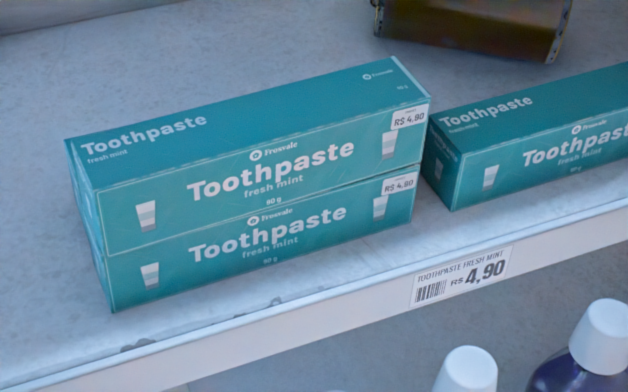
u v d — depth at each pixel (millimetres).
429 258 496
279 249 480
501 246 506
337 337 851
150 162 409
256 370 821
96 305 463
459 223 515
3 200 515
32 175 531
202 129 427
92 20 650
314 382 814
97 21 649
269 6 672
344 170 460
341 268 487
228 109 439
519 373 829
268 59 623
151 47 628
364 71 465
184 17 657
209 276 471
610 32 663
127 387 454
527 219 519
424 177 539
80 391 441
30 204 513
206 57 622
